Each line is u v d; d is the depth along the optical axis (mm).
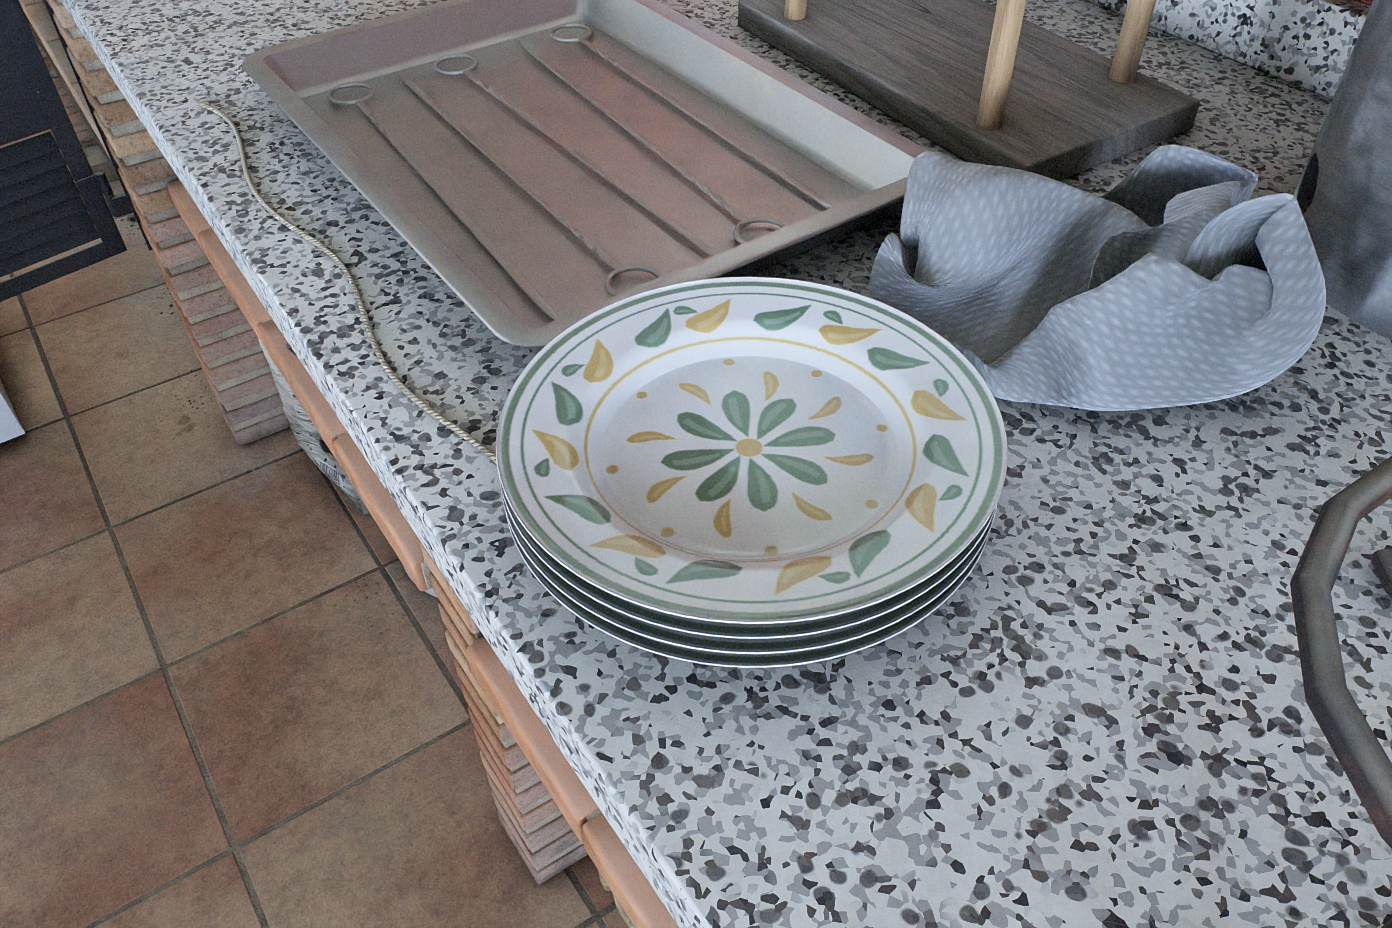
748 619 356
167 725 1449
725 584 370
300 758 1410
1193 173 549
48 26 2061
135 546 1683
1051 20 816
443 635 1551
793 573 374
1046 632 406
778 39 778
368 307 562
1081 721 378
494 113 715
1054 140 640
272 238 611
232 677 1503
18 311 2139
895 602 371
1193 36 779
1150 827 349
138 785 1385
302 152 683
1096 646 401
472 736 1431
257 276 589
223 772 1397
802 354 475
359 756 1411
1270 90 728
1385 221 510
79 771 1401
